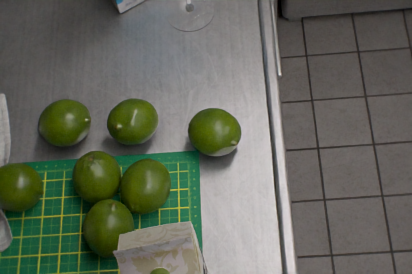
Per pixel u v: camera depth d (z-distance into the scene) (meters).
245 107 0.936
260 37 0.986
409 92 1.911
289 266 0.818
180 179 0.892
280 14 2.068
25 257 0.861
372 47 1.988
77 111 0.891
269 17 0.987
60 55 1.000
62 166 0.915
